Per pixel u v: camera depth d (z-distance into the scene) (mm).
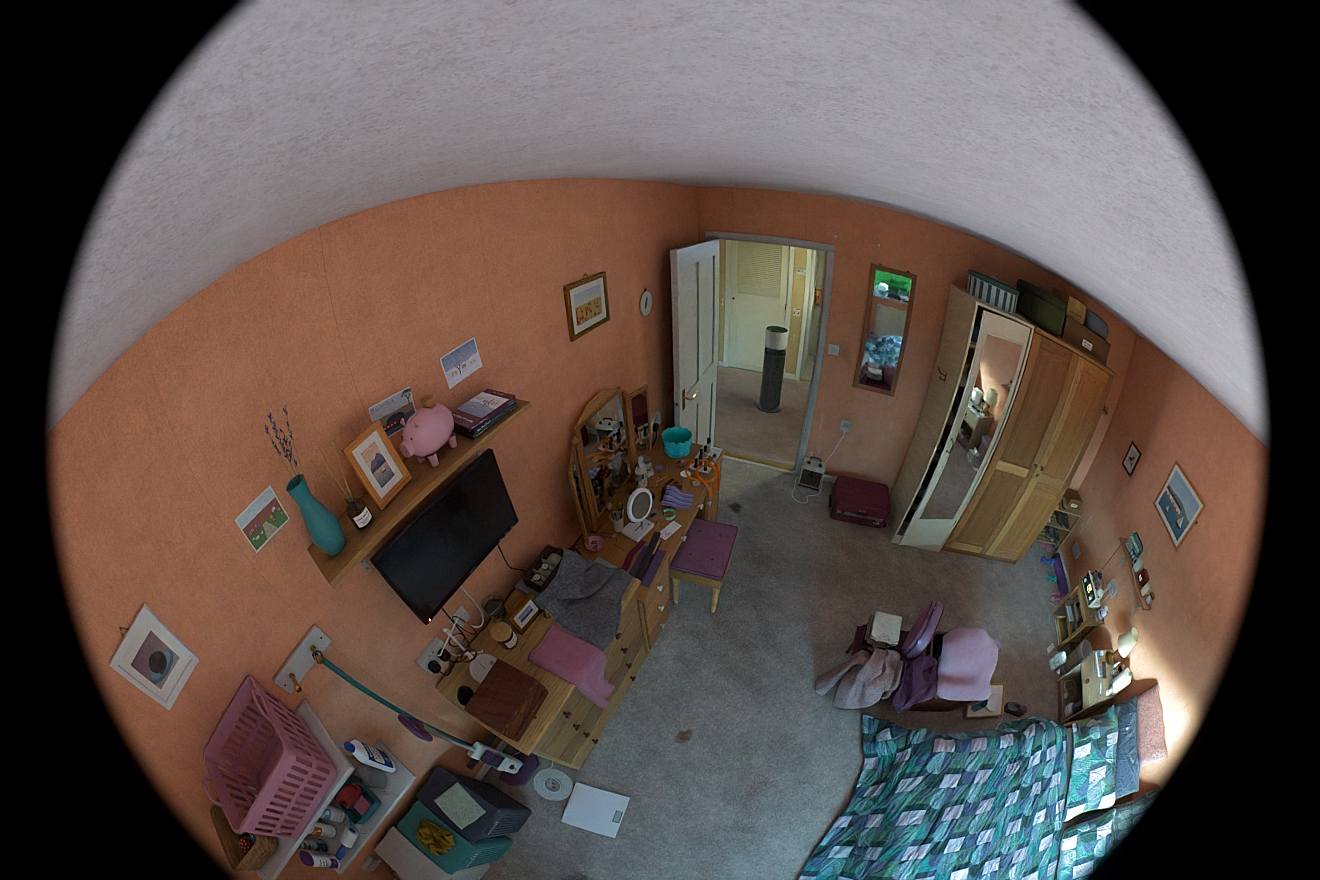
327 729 538
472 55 121
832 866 704
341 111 106
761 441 3830
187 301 183
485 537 1149
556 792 1296
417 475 850
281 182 150
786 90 245
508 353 1229
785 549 2706
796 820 1068
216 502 341
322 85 57
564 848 976
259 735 253
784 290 4335
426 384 941
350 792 458
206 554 293
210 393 308
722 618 2278
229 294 296
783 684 1841
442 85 154
